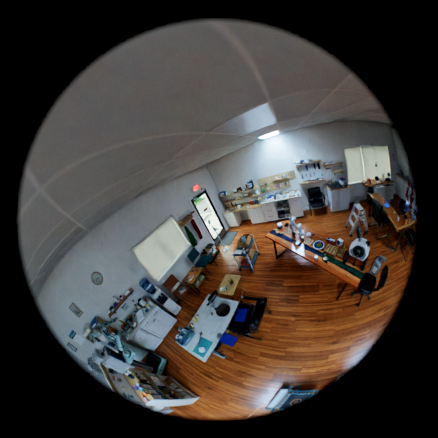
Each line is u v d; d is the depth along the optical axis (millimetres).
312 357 616
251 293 2536
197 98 372
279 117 1115
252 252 3349
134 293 2282
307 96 463
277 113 927
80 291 1178
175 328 2277
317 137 2570
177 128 608
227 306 1759
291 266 2610
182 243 3868
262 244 3868
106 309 1552
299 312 1567
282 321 1600
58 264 872
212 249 4556
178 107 387
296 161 3443
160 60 93
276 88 387
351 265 1084
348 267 1107
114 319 1472
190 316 2539
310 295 1722
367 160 1687
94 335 607
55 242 445
